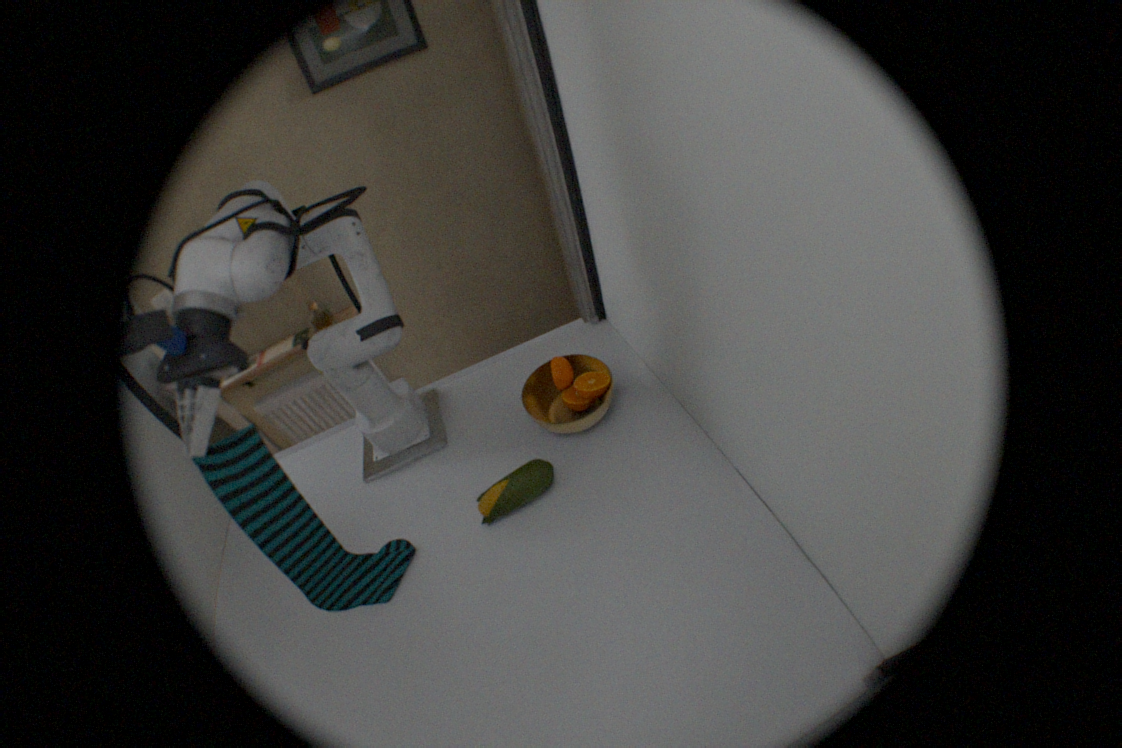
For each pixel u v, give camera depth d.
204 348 0.378
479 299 1.583
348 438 0.888
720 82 0.298
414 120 1.125
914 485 0.280
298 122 1.002
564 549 0.590
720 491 0.594
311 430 1.540
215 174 0.980
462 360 1.730
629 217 0.592
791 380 0.390
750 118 0.289
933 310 0.215
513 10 0.923
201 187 0.980
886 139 0.195
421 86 1.074
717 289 0.451
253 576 0.676
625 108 0.456
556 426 0.682
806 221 0.286
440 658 0.515
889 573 0.342
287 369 1.440
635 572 0.542
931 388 0.237
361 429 0.764
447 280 1.484
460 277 1.497
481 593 0.571
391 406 0.765
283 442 1.621
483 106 1.172
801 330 0.346
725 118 0.314
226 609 0.632
